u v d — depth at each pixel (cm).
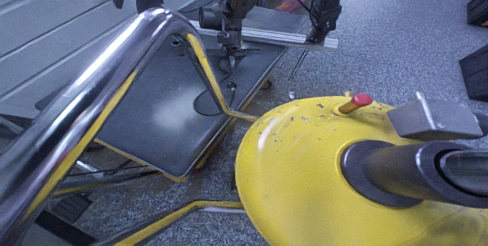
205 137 45.3
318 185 18.3
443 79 119.0
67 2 55.6
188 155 42.5
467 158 10.4
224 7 41.0
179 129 46.2
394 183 14.0
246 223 76.2
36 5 50.0
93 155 92.9
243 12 39.9
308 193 18.2
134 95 52.3
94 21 64.7
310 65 127.2
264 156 21.1
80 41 64.0
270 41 63.3
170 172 41.1
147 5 35.0
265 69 58.8
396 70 123.8
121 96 8.2
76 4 57.8
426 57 130.6
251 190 20.1
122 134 45.6
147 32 9.4
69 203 52.4
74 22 59.7
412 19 156.8
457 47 136.3
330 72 123.3
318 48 61.1
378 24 153.3
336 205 17.3
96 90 7.3
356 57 131.5
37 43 54.2
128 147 43.8
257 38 63.0
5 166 5.4
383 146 18.8
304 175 19.1
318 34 55.4
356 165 17.7
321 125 22.4
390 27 150.8
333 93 113.5
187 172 42.1
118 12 70.6
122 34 8.8
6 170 5.3
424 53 132.9
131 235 11.7
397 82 117.9
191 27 13.4
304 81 119.1
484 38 141.8
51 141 6.0
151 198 81.8
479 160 9.8
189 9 77.6
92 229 75.5
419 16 159.3
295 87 116.4
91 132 7.1
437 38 142.3
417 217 16.5
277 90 115.2
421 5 169.2
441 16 158.9
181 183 85.1
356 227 16.5
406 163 12.8
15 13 47.4
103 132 46.1
